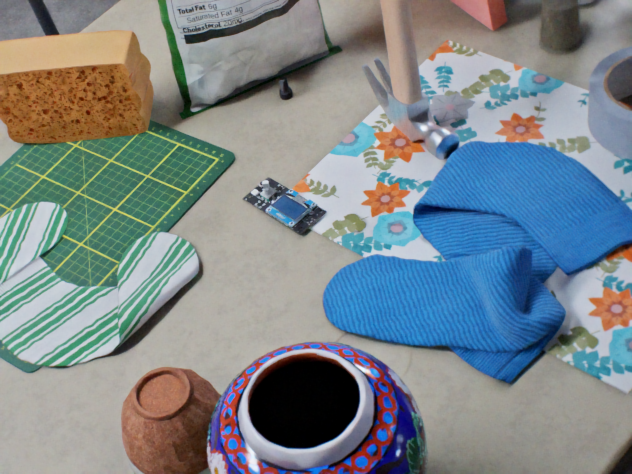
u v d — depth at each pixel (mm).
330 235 1041
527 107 1099
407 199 1051
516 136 1076
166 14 1122
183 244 1072
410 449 730
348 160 1101
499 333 919
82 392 981
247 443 736
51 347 1016
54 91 1159
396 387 753
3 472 943
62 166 1183
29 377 1004
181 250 1067
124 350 1003
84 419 961
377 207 1052
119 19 1343
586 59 1131
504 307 903
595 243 964
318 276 1014
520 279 914
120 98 1157
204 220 1090
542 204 1007
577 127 1068
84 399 975
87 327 1025
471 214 1014
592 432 855
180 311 1020
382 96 1111
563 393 883
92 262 1080
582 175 1020
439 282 973
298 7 1154
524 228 991
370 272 993
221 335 991
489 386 901
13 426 972
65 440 951
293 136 1144
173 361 983
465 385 906
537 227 984
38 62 1148
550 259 965
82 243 1100
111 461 927
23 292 1069
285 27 1155
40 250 1101
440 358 928
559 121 1078
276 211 1068
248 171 1123
